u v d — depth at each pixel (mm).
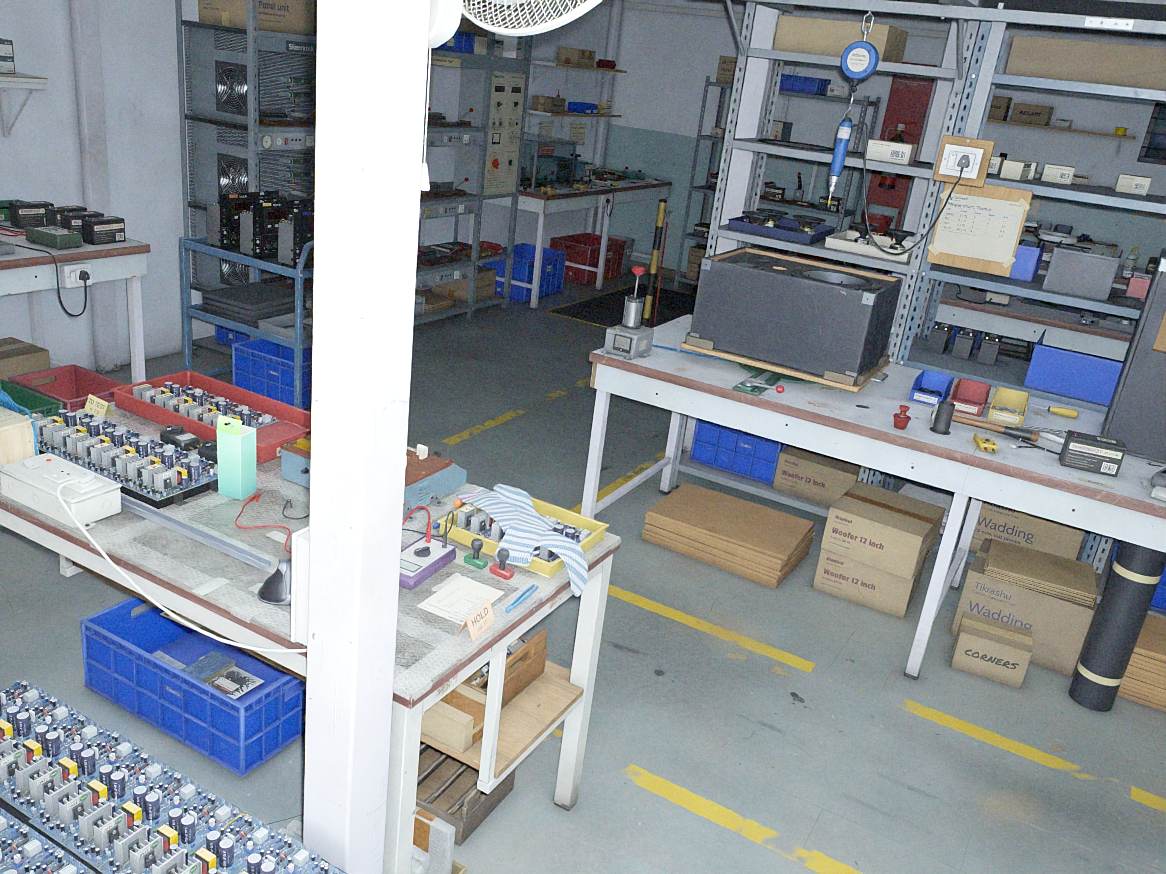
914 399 3352
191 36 4801
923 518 3595
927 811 2633
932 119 4876
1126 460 3027
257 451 2374
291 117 5410
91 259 3885
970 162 2969
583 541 2117
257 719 2446
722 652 3234
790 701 3023
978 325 5127
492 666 1934
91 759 1685
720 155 8320
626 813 2493
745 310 3353
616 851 2371
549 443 4781
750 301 3336
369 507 1403
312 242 3930
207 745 2498
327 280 1303
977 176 3008
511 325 6728
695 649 3232
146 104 4832
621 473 4537
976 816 2638
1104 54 3236
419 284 6159
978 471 2923
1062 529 3725
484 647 1793
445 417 4948
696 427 4389
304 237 4080
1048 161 7138
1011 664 3226
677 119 8423
